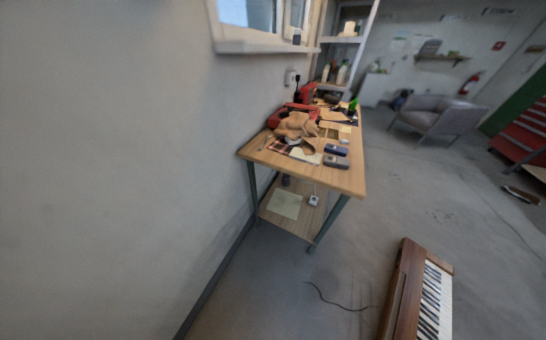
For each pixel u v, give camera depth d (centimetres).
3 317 20.4
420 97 225.6
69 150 22.4
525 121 182.7
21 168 18.8
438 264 94.0
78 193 24.7
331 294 88.7
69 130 21.8
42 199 21.2
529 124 177.8
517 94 239.2
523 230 121.5
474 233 119.5
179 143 40.1
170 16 29.1
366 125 293.2
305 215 108.7
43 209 21.6
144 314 46.0
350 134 82.4
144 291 43.6
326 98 128.1
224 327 77.2
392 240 114.8
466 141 249.1
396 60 342.6
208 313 81.3
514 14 236.2
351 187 50.4
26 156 18.9
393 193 153.2
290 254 106.2
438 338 69.5
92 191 26.4
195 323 78.0
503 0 233.6
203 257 69.2
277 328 77.3
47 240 22.8
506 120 245.0
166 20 28.7
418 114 221.3
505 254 106.5
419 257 97.2
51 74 18.8
